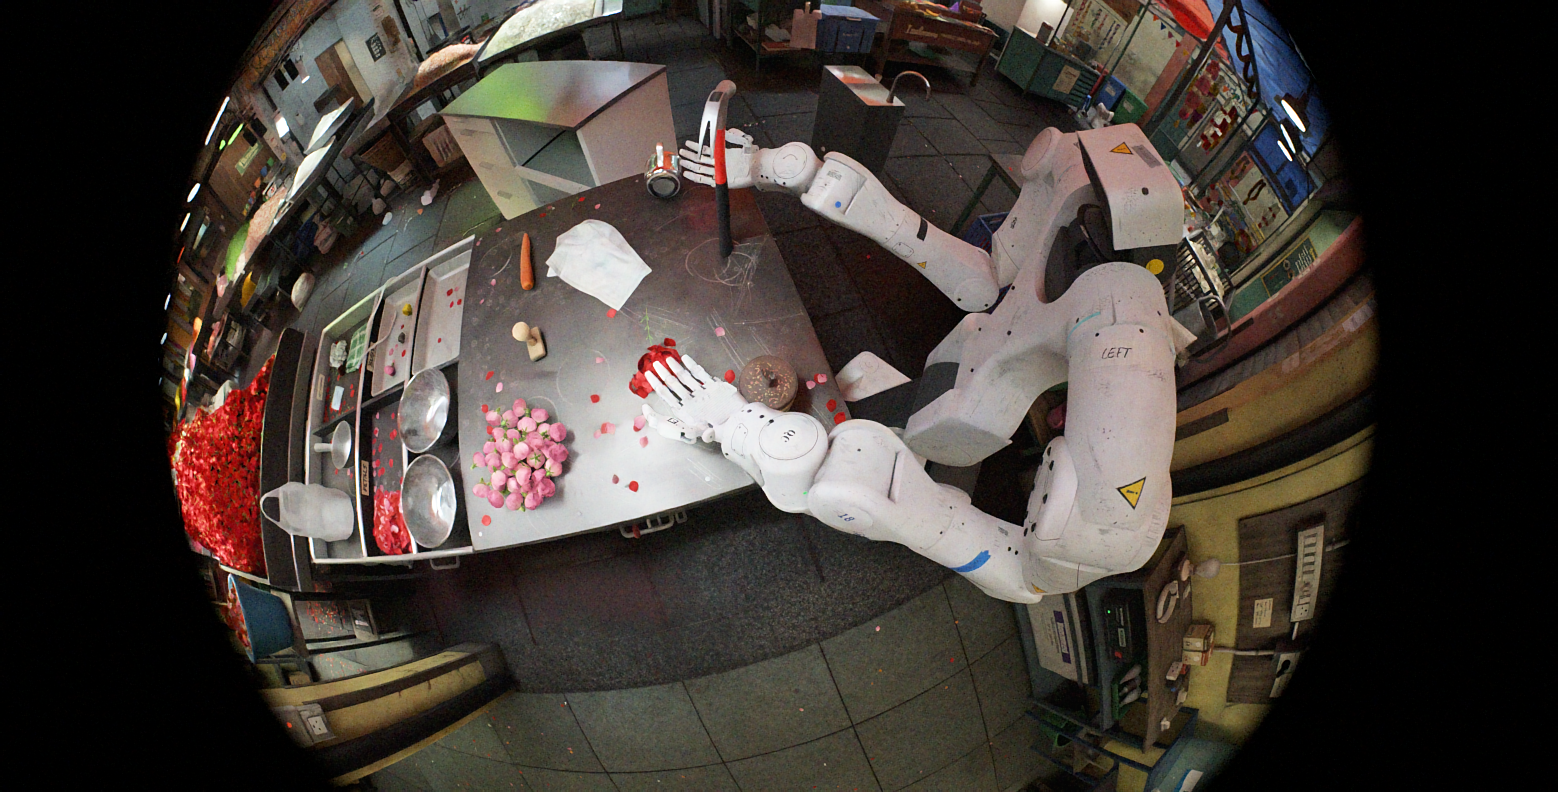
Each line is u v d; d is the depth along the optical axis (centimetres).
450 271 69.1
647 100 101.1
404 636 71.7
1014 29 264.1
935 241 52.4
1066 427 20.3
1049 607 92.2
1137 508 13.4
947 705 95.4
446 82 137.6
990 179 117.2
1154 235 15.1
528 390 55.2
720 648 106.8
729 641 108.2
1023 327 32.8
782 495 36.1
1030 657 96.2
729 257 67.7
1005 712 90.0
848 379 114.0
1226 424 40.6
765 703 97.9
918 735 89.5
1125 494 13.9
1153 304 16.3
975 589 117.5
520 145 111.0
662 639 106.4
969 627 110.7
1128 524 13.7
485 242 67.9
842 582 119.3
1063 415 129.3
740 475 52.5
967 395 45.4
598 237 65.0
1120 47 291.5
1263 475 25.7
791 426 35.9
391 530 42.0
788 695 99.7
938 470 96.9
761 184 56.9
